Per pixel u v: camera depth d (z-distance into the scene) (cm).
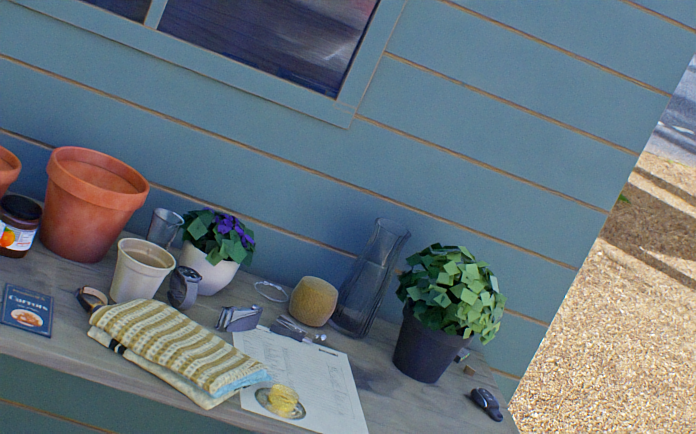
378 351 231.9
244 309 213.6
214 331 211.4
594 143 239.5
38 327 187.9
